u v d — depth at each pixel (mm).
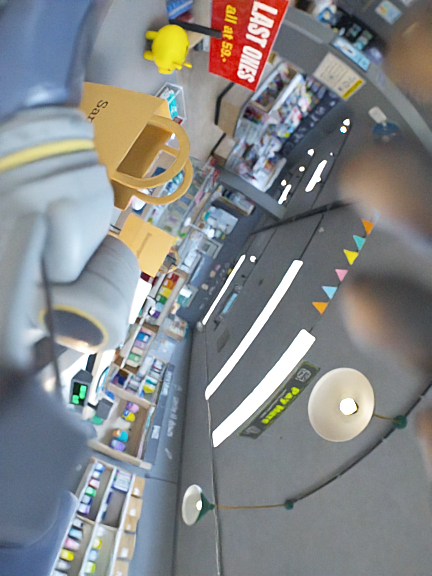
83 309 76
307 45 549
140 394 3738
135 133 198
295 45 598
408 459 451
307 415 1394
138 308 629
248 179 6966
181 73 1086
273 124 2420
